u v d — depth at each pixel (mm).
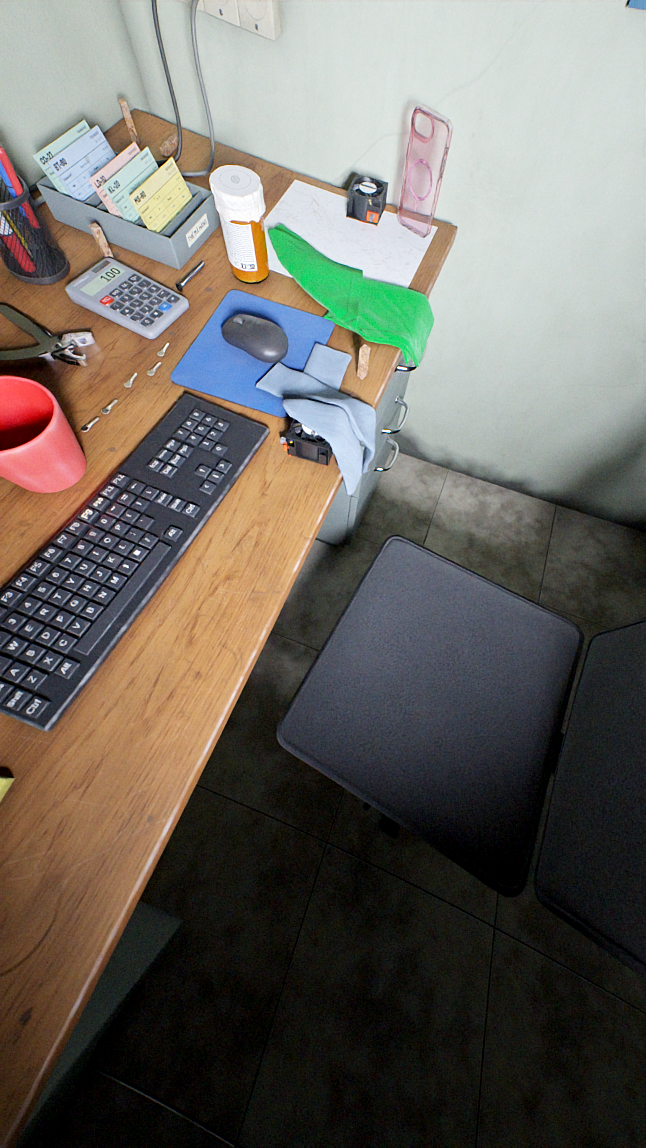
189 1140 854
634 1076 936
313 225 847
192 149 912
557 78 746
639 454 1248
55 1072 550
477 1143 881
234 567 522
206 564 521
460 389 1258
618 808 551
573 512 1520
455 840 667
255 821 1039
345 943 964
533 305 1009
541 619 838
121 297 687
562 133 787
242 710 1140
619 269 908
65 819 404
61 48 806
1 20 727
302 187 896
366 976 947
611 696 660
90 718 439
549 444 1318
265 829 1034
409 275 808
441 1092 898
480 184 871
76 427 595
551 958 989
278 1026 910
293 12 796
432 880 1021
